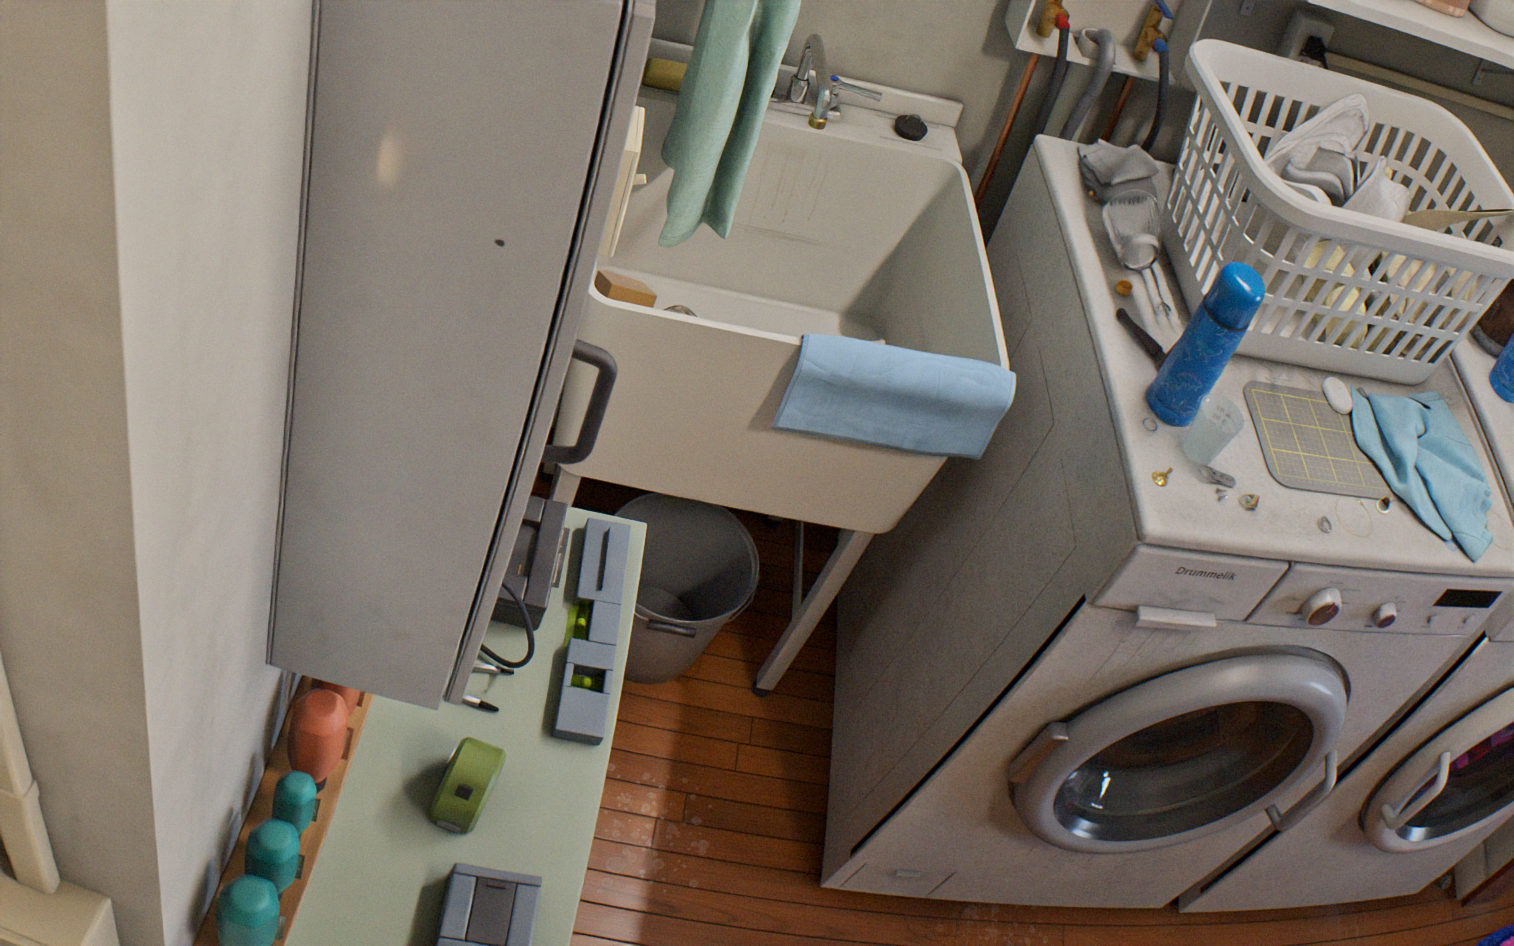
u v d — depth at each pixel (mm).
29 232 266
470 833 816
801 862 1536
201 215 315
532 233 404
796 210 1806
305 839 682
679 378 1463
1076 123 1559
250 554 489
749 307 1884
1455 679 848
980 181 1783
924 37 1706
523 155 390
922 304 1666
